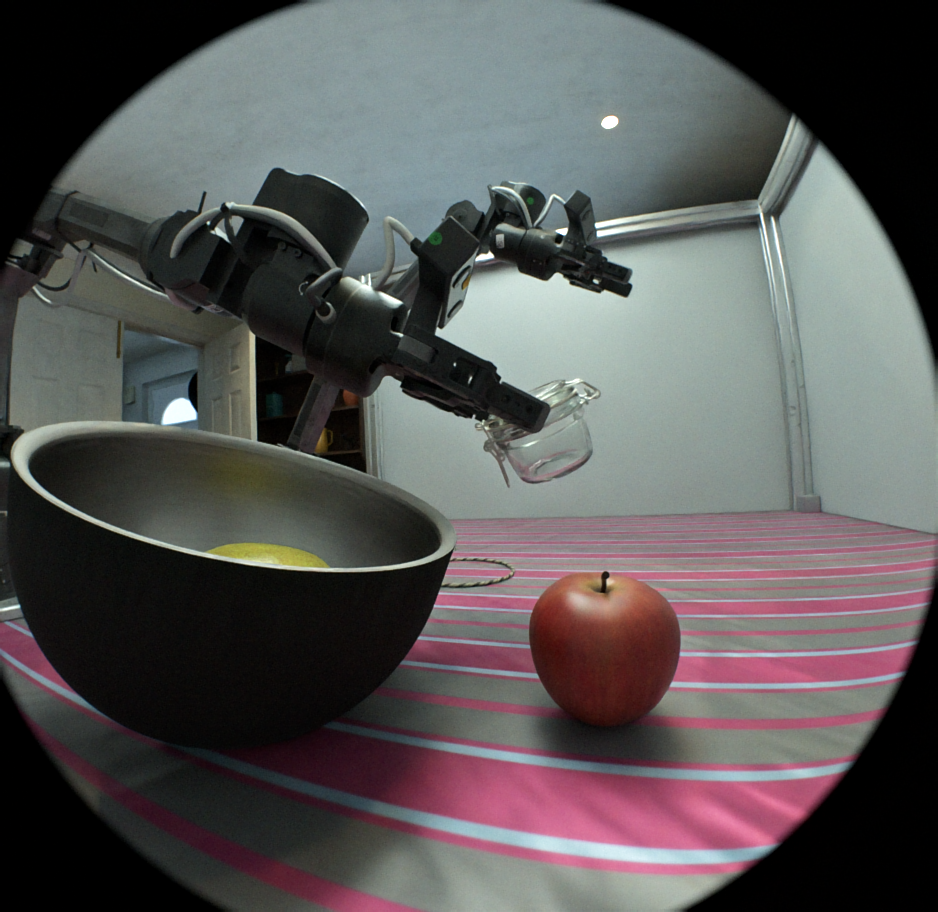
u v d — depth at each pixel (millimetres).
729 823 111
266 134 1471
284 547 189
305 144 1551
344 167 1710
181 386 3800
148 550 108
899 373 537
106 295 2139
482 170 1785
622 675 154
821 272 745
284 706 136
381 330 276
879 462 619
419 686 226
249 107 1325
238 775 150
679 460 1022
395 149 1627
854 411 690
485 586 436
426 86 1322
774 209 889
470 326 1205
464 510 1210
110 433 212
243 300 283
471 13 1033
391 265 294
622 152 1667
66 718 178
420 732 181
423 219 2142
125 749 160
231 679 122
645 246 1044
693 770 140
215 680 121
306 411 782
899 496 562
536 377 1141
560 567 507
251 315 284
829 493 807
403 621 161
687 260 1010
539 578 458
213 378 2704
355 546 289
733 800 121
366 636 146
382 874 106
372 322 276
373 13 1011
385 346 277
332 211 278
